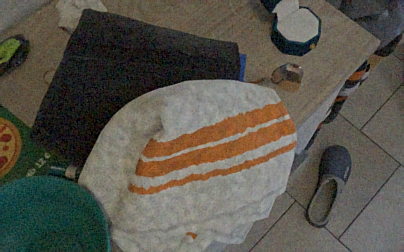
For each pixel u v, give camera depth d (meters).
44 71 0.502
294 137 0.471
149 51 0.437
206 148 0.400
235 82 0.441
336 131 1.411
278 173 0.450
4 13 0.516
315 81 0.503
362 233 1.273
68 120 0.428
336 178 1.259
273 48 0.521
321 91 0.497
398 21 0.934
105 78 0.429
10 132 0.468
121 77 0.430
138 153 0.410
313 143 1.391
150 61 0.435
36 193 0.393
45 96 0.414
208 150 0.402
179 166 0.394
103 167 0.399
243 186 0.420
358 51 0.522
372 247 1.256
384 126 1.422
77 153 0.423
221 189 0.410
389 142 1.398
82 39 0.438
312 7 0.549
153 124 0.375
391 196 1.322
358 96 1.468
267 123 0.454
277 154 0.451
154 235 0.394
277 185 0.454
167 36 0.452
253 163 0.427
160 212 0.390
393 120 1.432
